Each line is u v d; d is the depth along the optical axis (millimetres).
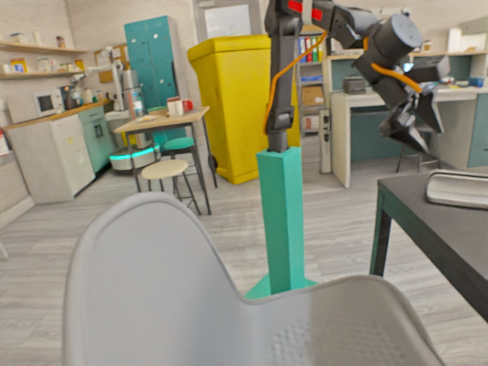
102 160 3365
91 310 206
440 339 888
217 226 1919
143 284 312
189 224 501
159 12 3551
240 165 2527
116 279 268
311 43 3419
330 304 587
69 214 2380
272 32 633
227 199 2307
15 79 2587
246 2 3513
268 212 910
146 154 3224
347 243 1549
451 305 1013
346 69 2412
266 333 545
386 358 451
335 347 498
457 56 2322
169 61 3229
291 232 899
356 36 418
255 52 2320
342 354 481
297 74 3532
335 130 2313
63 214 2395
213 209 2168
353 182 2308
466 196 430
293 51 678
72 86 3024
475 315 948
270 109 779
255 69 2362
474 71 2313
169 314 334
